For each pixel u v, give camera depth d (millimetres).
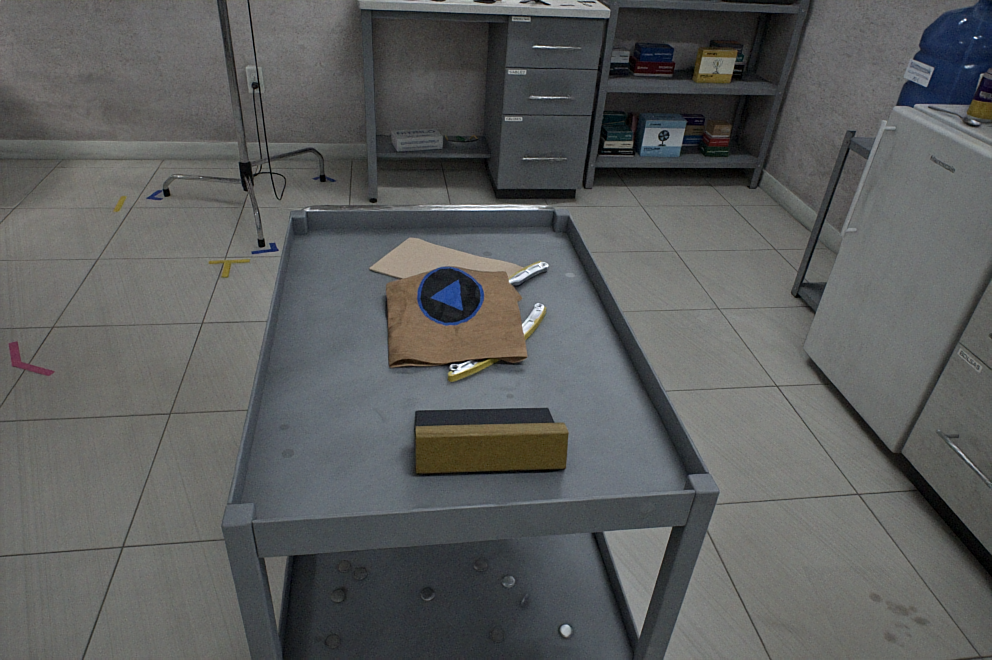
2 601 1463
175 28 3161
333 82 3385
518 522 648
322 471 695
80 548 1581
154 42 3181
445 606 945
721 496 1825
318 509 656
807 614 1550
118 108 3315
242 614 665
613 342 912
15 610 1448
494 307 918
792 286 2780
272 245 2804
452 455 690
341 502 664
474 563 1002
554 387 827
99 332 2256
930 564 1684
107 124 3348
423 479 694
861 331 2047
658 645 798
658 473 721
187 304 2419
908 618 1557
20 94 3224
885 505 1834
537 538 1048
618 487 701
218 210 3038
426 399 796
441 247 1090
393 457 717
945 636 1526
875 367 1994
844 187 2984
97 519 1649
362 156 3594
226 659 1387
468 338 889
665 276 2787
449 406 788
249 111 3405
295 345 866
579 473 714
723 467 1914
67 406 1961
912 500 1855
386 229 1143
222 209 3049
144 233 2825
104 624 1433
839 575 1641
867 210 2007
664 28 3463
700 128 3638
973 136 1722
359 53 3328
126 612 1458
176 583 1520
